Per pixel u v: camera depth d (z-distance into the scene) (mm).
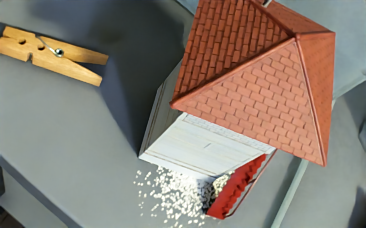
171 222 276
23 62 277
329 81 213
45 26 291
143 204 274
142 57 310
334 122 353
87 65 293
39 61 273
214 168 270
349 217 327
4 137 256
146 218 271
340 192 331
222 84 181
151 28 320
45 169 259
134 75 303
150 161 283
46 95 275
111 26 309
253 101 185
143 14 322
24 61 277
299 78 187
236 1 199
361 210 333
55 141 267
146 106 298
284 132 190
